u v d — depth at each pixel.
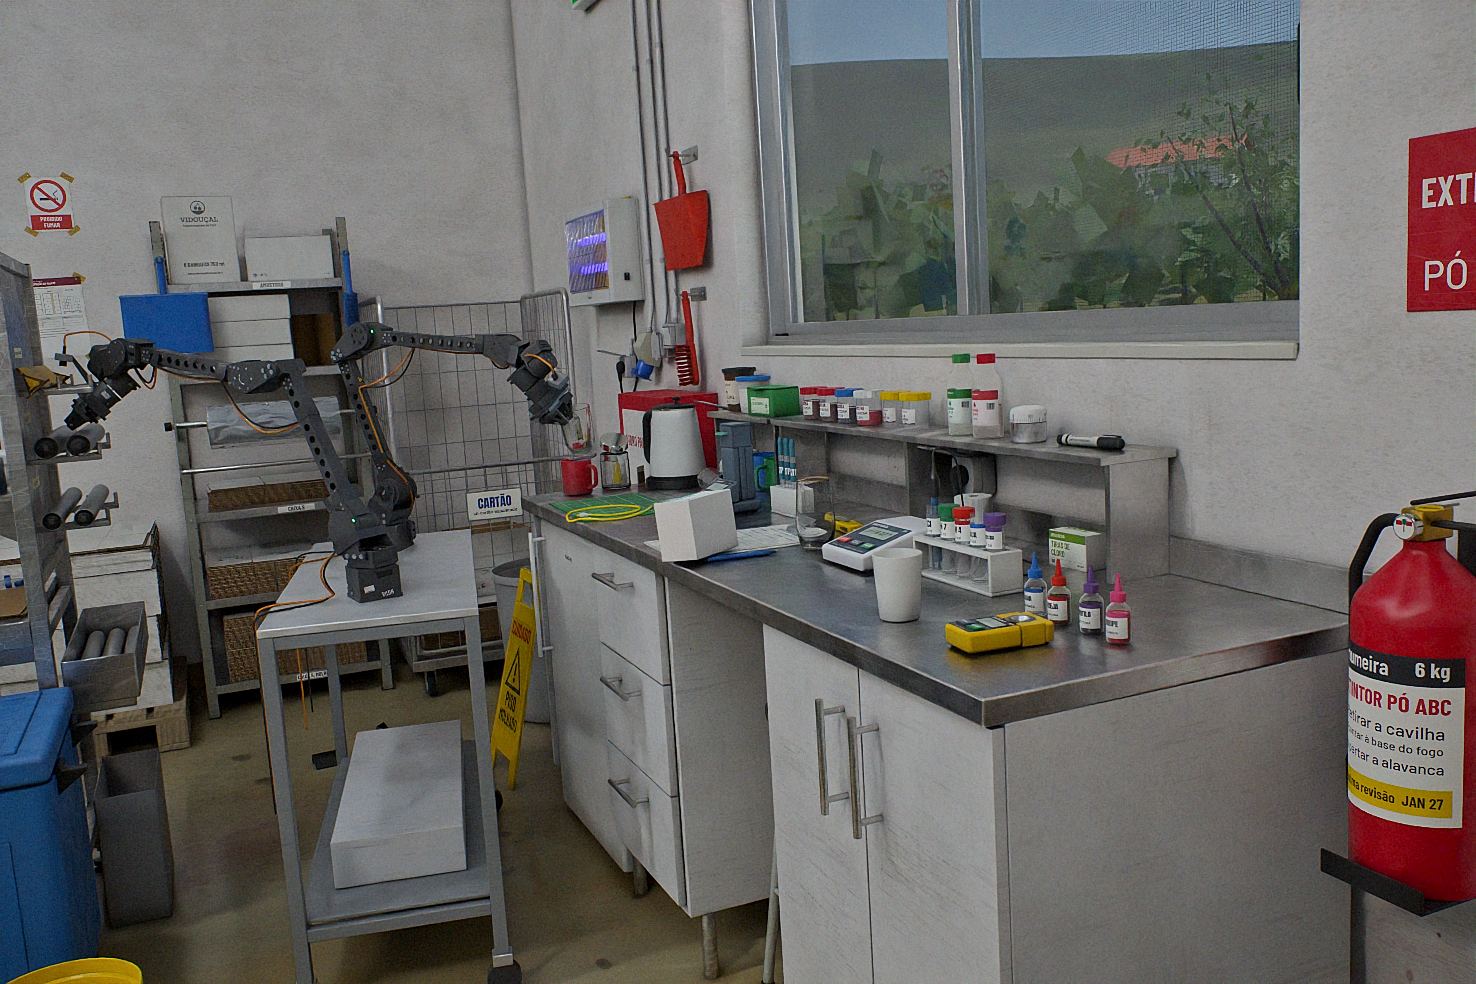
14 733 2.314
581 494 3.326
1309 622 1.644
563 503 3.175
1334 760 1.647
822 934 1.911
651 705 2.564
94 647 3.052
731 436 2.838
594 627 2.988
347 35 5.020
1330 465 1.691
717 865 2.551
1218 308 1.963
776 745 1.993
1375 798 1.469
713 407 3.643
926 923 1.610
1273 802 1.610
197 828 3.549
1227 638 1.593
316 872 2.681
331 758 4.023
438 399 5.311
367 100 5.075
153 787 3.276
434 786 2.867
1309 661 1.610
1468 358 1.492
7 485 2.817
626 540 2.590
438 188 5.222
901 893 1.663
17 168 4.615
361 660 4.805
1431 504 1.469
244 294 4.802
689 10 3.524
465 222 5.280
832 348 2.954
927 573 2.062
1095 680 1.472
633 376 4.232
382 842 2.599
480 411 5.387
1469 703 1.408
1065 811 1.475
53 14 4.610
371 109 5.085
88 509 2.703
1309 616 1.674
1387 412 1.601
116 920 2.959
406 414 5.216
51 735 2.315
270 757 2.603
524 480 5.495
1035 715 1.442
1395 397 1.588
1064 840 1.479
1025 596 1.769
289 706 4.693
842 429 2.640
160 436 4.898
